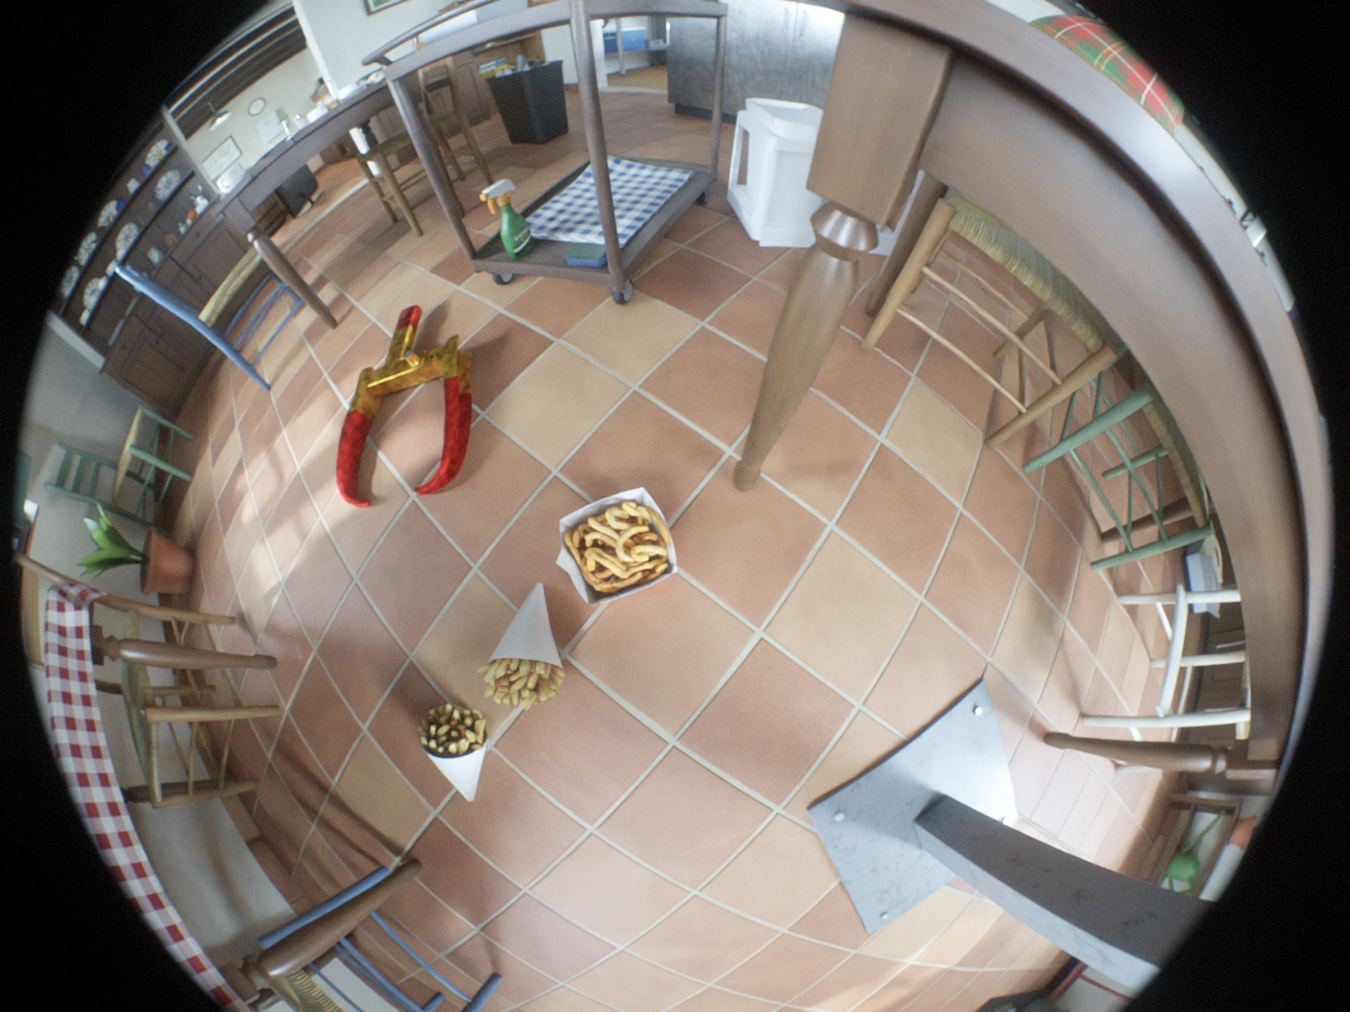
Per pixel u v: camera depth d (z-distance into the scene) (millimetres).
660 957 461
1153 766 193
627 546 648
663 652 657
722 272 907
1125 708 535
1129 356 773
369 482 755
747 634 663
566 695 636
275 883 326
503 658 563
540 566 699
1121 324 93
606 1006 394
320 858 463
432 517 731
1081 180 53
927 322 876
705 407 786
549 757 603
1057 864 188
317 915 217
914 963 389
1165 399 87
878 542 704
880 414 783
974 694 600
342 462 701
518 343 846
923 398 800
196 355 926
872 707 619
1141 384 330
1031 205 92
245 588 677
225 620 602
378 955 364
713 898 515
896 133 107
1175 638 326
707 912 503
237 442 829
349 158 2047
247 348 1002
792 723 618
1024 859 249
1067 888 135
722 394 795
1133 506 720
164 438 897
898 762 573
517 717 624
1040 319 616
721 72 526
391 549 709
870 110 102
